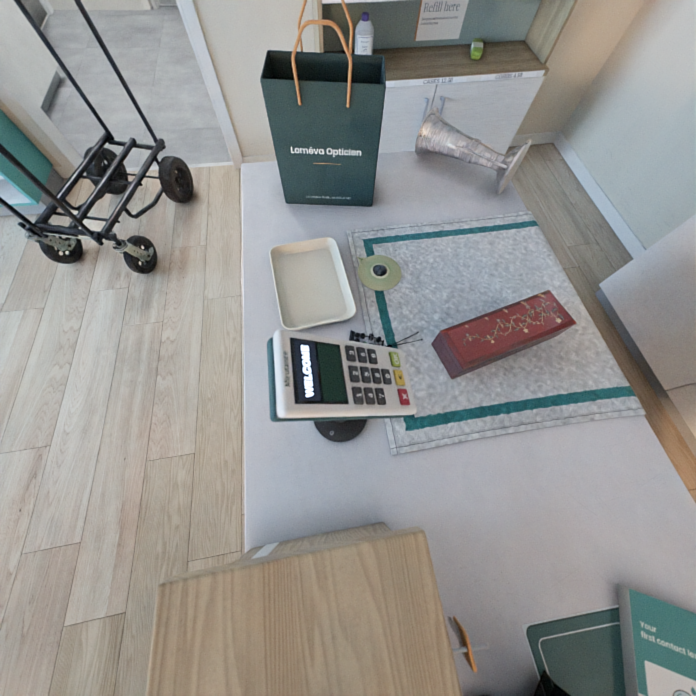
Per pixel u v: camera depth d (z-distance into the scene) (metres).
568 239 1.889
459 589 0.393
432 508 0.430
